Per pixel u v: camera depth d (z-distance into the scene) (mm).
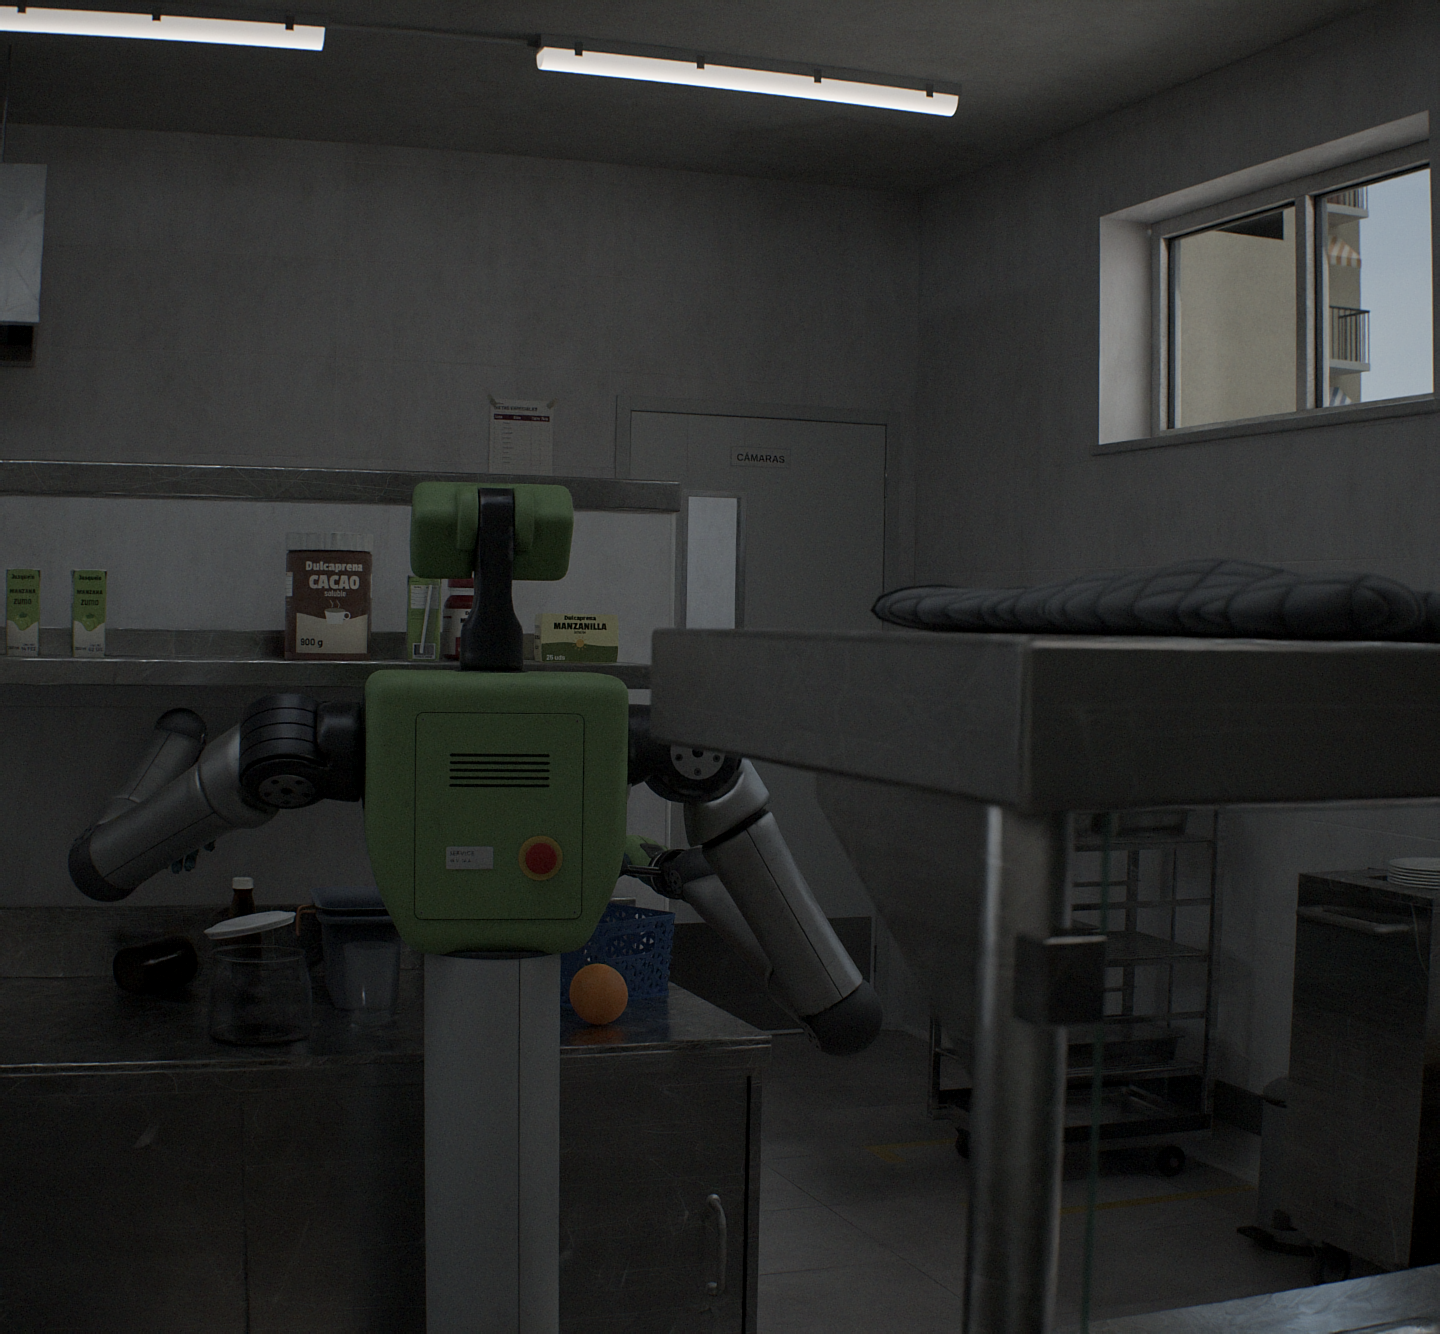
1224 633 754
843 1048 2285
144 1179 2336
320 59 5256
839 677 756
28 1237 2289
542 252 6457
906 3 4719
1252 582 759
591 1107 2506
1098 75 5291
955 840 715
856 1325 3924
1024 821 654
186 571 2860
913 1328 3907
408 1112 2425
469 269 6377
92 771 2822
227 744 2180
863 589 6884
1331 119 4699
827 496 6827
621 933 2734
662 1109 2538
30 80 5375
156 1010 2583
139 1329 2337
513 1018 2133
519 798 2133
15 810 2786
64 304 5942
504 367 6429
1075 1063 4974
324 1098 2389
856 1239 4509
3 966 2760
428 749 2112
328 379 6235
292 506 2910
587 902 2153
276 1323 2375
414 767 2111
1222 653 647
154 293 6037
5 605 2772
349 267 6244
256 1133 2361
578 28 4984
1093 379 5805
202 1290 2363
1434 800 682
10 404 5898
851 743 745
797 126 5984
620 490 3073
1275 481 4955
